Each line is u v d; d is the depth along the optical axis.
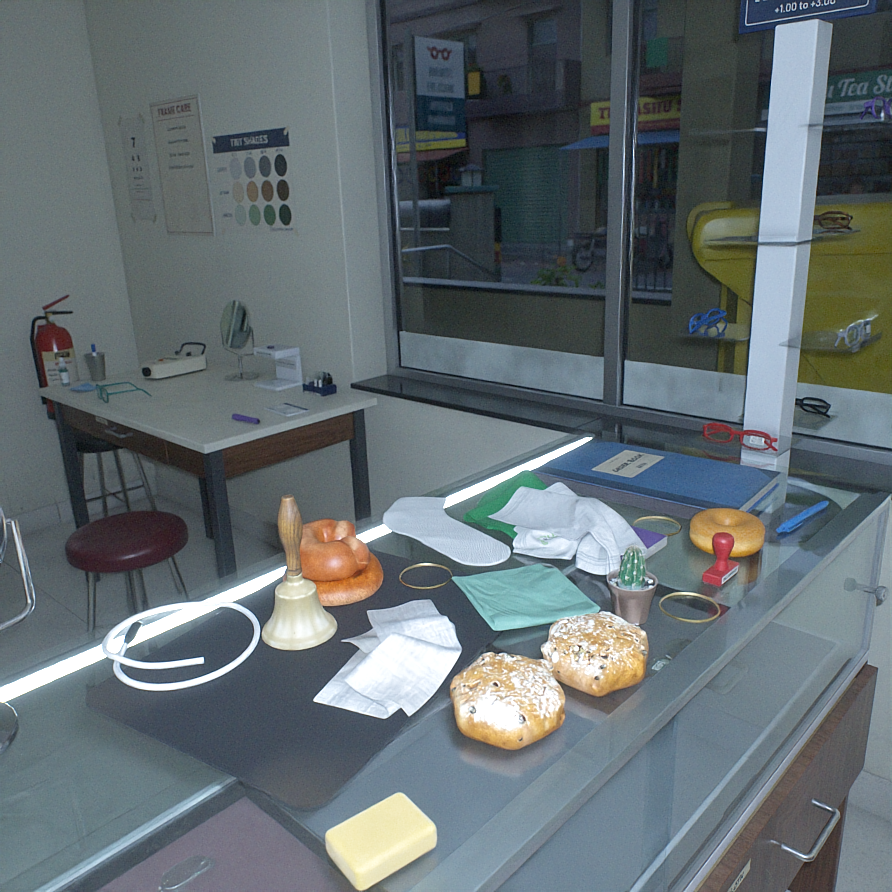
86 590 3.020
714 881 0.926
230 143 2.871
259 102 2.706
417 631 0.851
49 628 2.761
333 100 2.462
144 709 0.766
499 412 2.292
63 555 3.327
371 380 2.738
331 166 2.540
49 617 2.835
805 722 1.140
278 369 2.805
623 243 2.085
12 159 3.245
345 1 2.424
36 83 3.257
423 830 0.586
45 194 3.358
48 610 2.883
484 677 0.738
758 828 0.998
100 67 3.360
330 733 0.722
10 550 3.396
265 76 2.652
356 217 2.605
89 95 3.413
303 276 2.774
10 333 3.358
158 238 3.379
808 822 1.161
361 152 2.572
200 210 3.100
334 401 2.524
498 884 0.591
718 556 0.966
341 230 2.582
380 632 0.853
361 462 2.600
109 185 3.542
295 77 2.553
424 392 2.550
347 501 2.921
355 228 2.611
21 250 3.331
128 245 3.572
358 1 2.458
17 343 3.385
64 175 3.399
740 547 1.016
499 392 2.491
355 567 0.946
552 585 0.970
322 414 2.407
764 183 1.417
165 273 3.411
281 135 2.668
